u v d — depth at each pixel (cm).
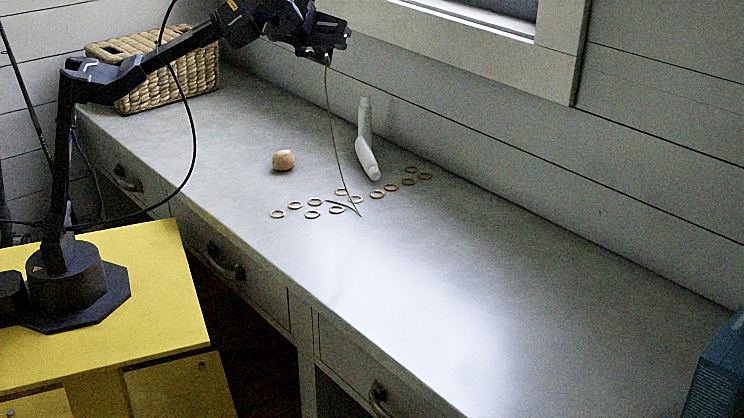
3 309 122.0
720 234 111.5
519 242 131.6
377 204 143.6
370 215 139.9
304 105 188.0
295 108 186.2
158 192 165.8
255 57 204.1
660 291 118.9
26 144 190.0
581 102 123.2
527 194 140.3
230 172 155.4
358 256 127.7
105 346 118.2
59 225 117.1
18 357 115.9
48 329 120.5
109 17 190.9
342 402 142.5
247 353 183.6
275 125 176.9
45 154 180.0
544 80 125.3
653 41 109.2
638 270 124.0
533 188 138.5
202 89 193.1
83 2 185.6
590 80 120.3
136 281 133.7
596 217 129.0
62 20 183.3
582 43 118.2
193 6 205.4
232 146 166.6
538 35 123.1
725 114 104.4
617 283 120.8
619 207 124.4
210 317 196.1
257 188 149.3
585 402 97.5
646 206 120.1
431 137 156.7
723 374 78.2
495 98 138.3
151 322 123.5
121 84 106.6
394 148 165.7
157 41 111.6
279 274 124.9
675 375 102.0
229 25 106.4
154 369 176.6
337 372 125.3
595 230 130.2
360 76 169.1
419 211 141.2
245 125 176.9
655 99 112.3
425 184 150.8
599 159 124.3
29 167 193.0
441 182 151.5
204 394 169.4
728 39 100.5
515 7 135.2
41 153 193.6
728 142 105.5
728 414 79.6
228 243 143.7
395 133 166.0
